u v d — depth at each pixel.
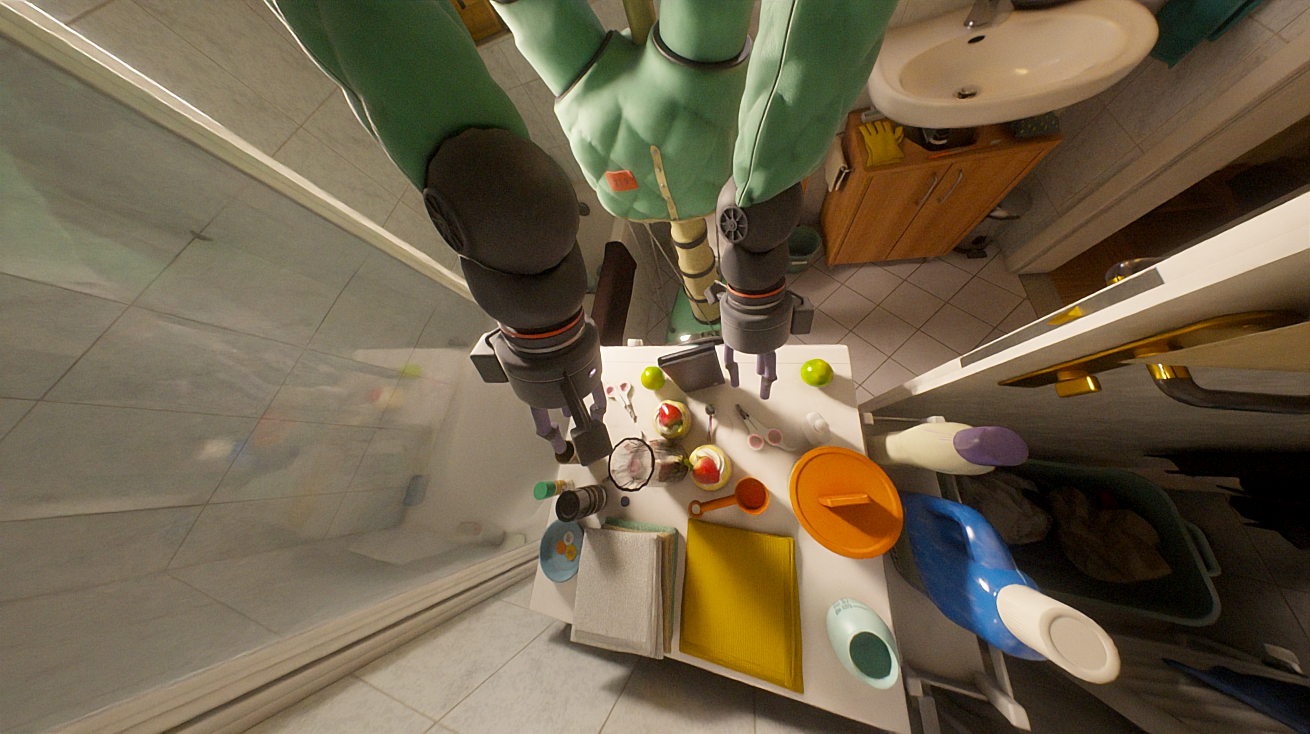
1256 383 0.296
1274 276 0.178
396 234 0.989
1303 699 0.402
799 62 0.148
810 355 0.538
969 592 0.317
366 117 0.132
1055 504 0.804
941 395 0.504
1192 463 0.572
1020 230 1.206
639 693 0.417
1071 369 0.323
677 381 0.488
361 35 0.111
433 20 0.123
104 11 0.539
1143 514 0.760
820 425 0.404
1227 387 0.314
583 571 0.445
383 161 0.955
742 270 0.255
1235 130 0.692
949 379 0.437
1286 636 0.620
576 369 0.215
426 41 0.122
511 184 0.129
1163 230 1.153
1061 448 0.749
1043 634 0.249
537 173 0.136
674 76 0.428
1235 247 0.190
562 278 0.183
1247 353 0.205
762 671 0.381
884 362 1.250
